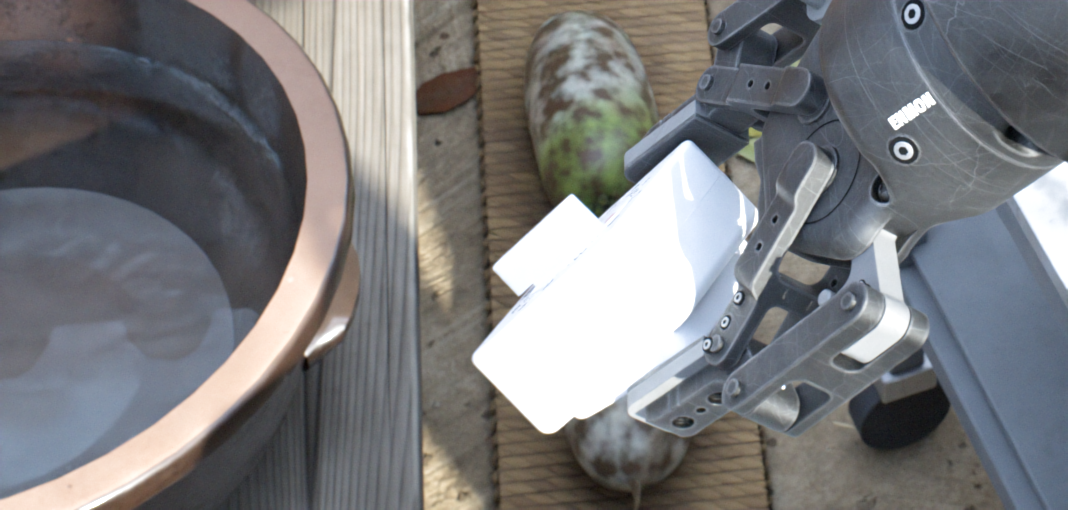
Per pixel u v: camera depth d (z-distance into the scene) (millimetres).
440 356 2020
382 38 1787
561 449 1949
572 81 2072
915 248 1802
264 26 1543
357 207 1686
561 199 2033
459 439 1968
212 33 1557
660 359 804
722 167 2134
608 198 2033
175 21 1571
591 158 2023
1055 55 701
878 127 745
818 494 1933
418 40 2245
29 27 1601
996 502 1928
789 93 795
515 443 1953
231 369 1376
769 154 806
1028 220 1502
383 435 1568
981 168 745
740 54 849
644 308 795
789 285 781
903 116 740
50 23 1599
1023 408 1712
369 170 1707
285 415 1491
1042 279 1510
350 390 1590
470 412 1985
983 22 707
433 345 2027
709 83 842
